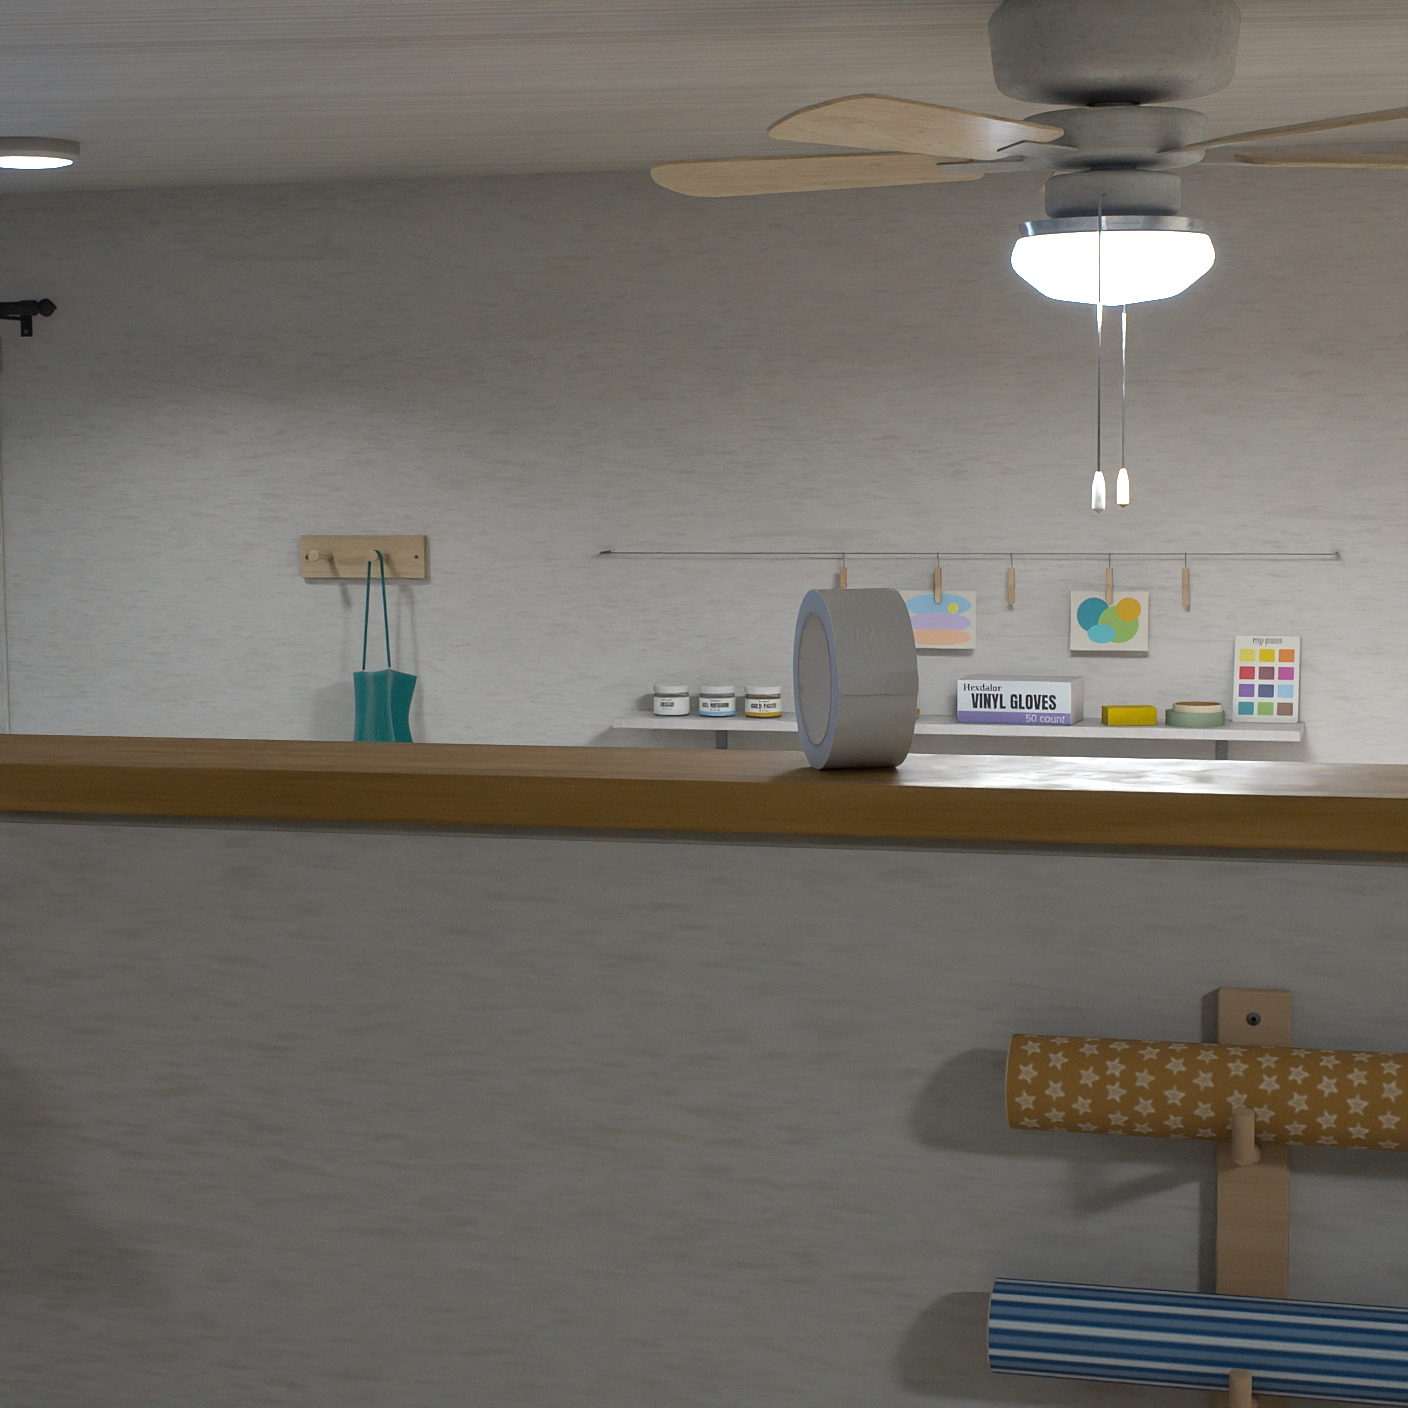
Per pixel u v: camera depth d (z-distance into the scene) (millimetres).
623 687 4873
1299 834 1434
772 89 3711
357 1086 1615
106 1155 1665
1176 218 2856
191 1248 1655
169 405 5061
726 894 1542
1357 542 4504
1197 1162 1484
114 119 3978
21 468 5156
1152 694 4619
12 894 1666
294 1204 1634
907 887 1513
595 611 4874
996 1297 1466
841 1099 1535
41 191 5067
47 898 1660
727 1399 1570
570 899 1568
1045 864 1491
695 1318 1571
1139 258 2839
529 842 1571
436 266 4895
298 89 3666
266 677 5059
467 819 1560
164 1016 1645
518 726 4934
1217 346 4536
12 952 1670
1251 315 4517
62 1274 1681
